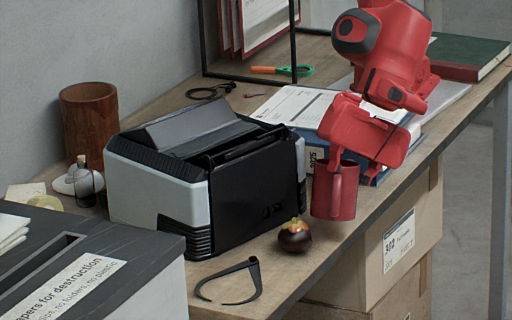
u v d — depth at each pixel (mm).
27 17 2662
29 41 2680
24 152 2722
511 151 3392
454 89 3041
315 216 2373
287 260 2349
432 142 2798
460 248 3993
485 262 3903
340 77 3183
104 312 1896
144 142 2420
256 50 3263
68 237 2098
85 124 2695
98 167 2732
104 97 2691
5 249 2048
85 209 2579
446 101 2975
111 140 2463
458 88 3046
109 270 1979
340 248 2401
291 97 2852
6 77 2631
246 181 2374
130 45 3016
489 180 4425
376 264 3087
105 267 1989
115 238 2077
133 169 2401
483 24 4727
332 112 2294
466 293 3741
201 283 2277
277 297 2230
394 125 2366
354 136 2319
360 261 3040
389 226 3115
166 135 2425
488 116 4842
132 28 3012
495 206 3432
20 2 2633
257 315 2178
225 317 2195
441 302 3703
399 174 2658
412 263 3275
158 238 2070
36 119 2742
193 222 2323
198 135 2461
